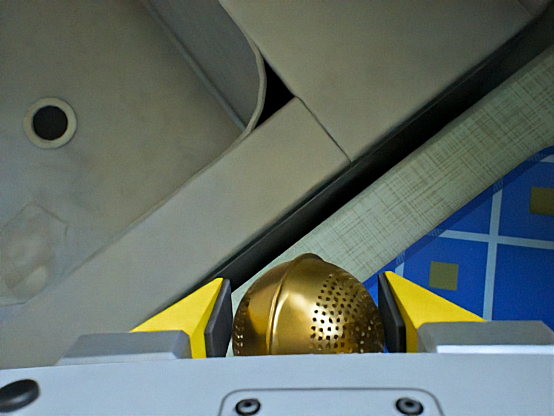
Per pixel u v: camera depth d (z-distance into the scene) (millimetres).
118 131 572
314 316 127
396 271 257
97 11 589
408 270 256
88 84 581
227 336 145
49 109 582
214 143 561
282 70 278
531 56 318
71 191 570
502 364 81
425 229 262
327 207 388
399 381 78
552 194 254
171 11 473
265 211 270
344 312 130
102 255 276
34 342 274
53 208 570
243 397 76
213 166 276
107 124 574
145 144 568
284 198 270
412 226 263
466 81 298
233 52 344
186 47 553
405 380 78
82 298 275
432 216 262
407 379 78
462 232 256
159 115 570
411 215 263
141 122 571
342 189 350
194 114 567
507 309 250
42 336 274
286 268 136
